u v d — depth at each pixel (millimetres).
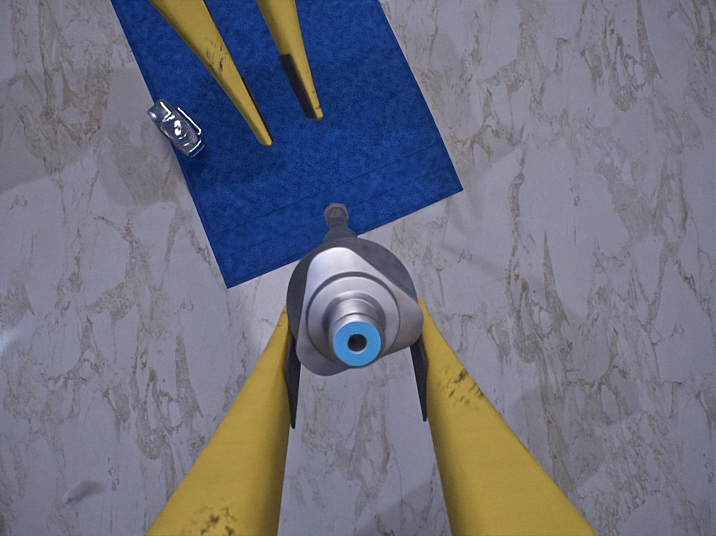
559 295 726
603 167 744
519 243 725
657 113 758
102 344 662
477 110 731
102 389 659
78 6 686
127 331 666
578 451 715
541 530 85
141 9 690
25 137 669
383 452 688
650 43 764
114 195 675
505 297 718
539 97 742
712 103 768
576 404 718
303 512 673
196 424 667
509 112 736
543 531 84
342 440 684
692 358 739
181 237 680
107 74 684
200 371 672
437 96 727
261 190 690
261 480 101
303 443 679
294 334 144
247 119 263
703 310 746
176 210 682
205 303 678
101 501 650
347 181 702
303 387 684
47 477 646
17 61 674
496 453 100
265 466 105
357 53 715
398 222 710
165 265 676
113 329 665
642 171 750
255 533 92
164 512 93
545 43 748
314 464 679
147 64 686
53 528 643
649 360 733
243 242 684
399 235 709
